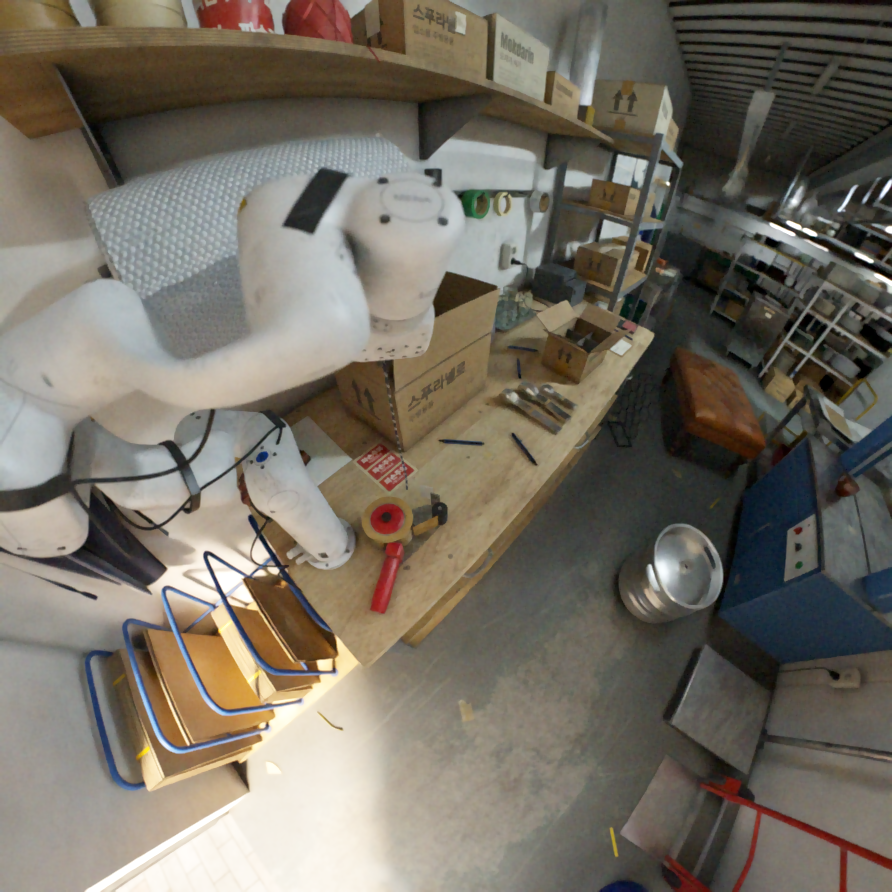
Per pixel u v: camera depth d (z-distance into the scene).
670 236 4.569
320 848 0.609
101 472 0.223
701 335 3.136
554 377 1.002
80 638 0.540
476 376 0.872
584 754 0.862
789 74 0.741
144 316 0.139
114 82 0.131
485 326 0.751
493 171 0.865
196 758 0.534
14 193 0.158
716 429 1.489
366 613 0.547
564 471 1.603
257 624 0.994
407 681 1.090
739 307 3.298
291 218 0.124
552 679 1.082
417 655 1.161
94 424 0.214
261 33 0.157
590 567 1.397
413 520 0.634
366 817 0.712
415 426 0.766
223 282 0.323
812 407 1.083
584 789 0.765
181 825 0.407
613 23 0.597
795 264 3.232
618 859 0.559
